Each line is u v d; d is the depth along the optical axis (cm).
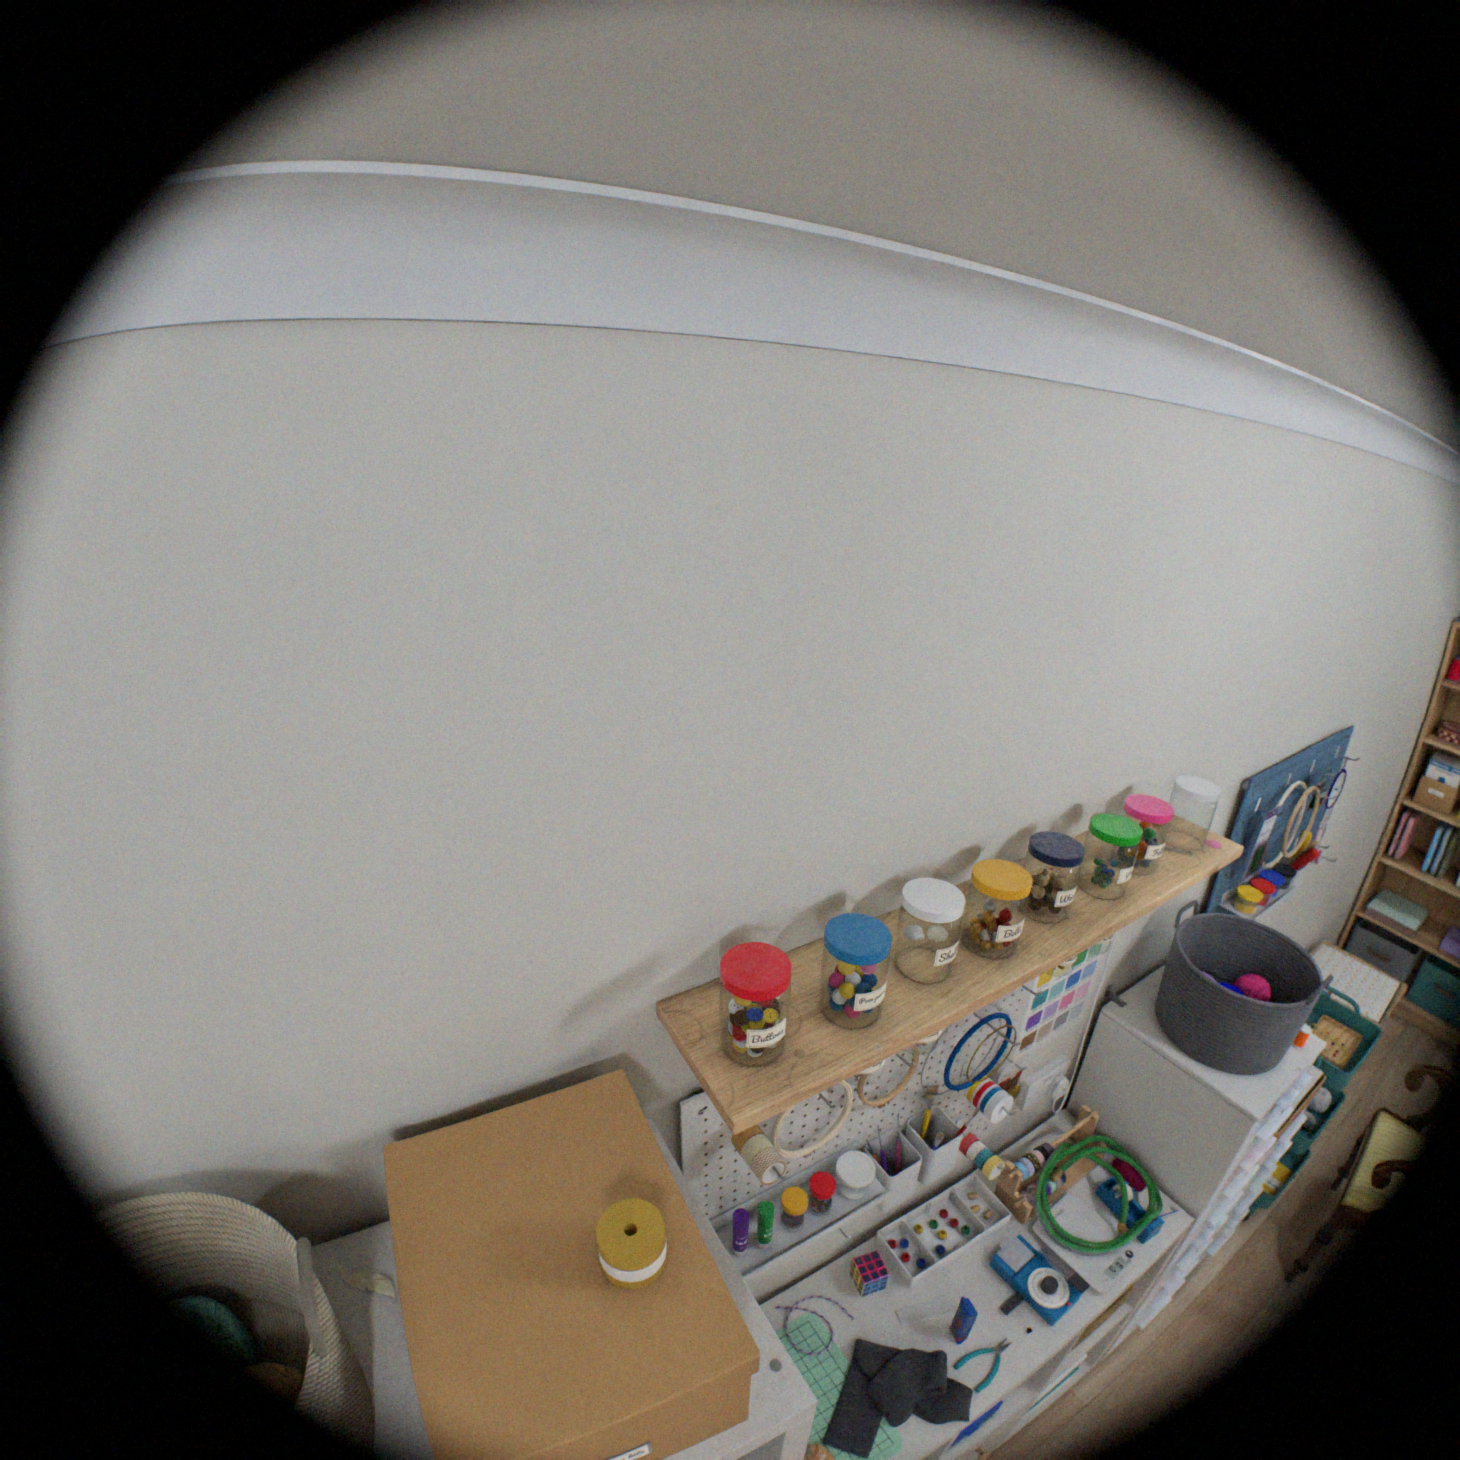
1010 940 91.9
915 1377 110.9
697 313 58.5
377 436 50.8
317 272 43.8
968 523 84.5
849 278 62.2
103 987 52.7
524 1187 64.5
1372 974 250.2
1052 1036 151.5
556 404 56.6
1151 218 44.9
